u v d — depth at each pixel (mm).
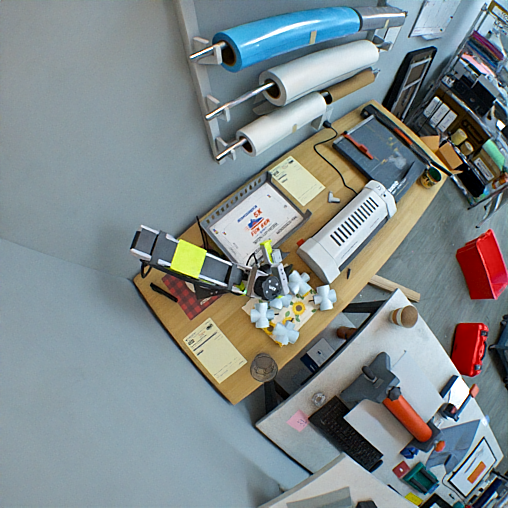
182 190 723
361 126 996
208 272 564
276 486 479
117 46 227
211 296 845
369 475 331
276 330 793
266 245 689
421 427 557
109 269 727
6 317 219
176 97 414
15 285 277
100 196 473
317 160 988
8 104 154
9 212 277
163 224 794
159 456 310
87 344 393
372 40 568
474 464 594
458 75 1354
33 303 305
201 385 742
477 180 1695
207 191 842
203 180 766
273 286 609
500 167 1396
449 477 605
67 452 166
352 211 822
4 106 149
